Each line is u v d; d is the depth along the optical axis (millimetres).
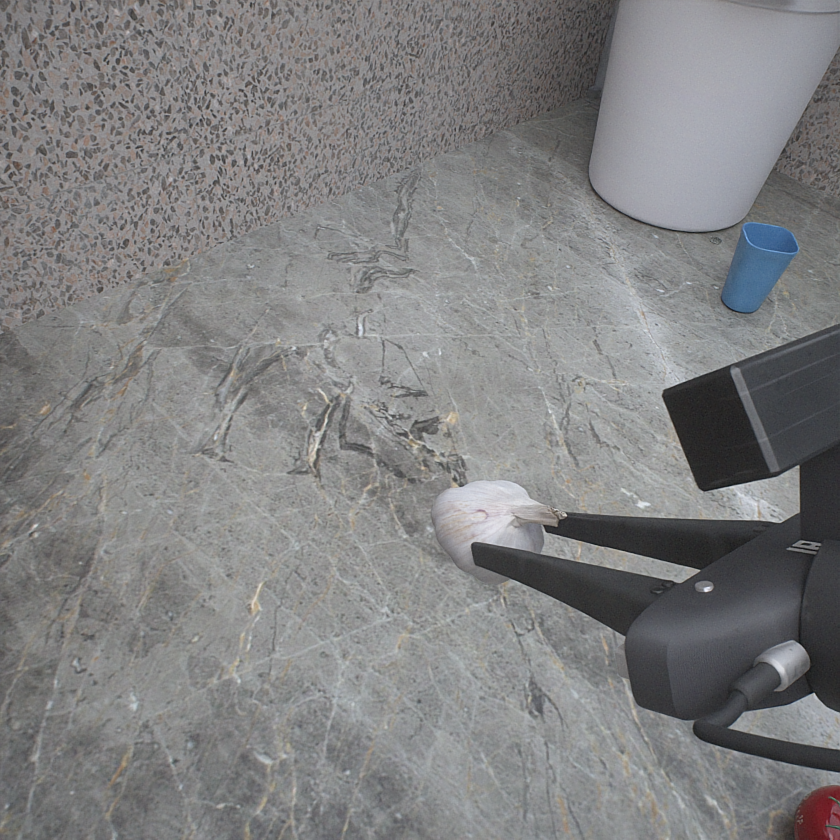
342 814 531
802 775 584
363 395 822
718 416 201
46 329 843
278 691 587
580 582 305
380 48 1005
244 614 629
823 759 178
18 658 584
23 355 811
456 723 584
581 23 1307
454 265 1011
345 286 954
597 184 1168
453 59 1120
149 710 567
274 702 581
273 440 764
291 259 982
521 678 615
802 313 1017
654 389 879
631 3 993
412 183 1150
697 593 248
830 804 523
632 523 354
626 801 557
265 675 595
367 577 665
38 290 835
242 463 740
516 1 1152
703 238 1127
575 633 648
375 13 967
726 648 232
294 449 759
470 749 571
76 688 572
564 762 572
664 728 598
